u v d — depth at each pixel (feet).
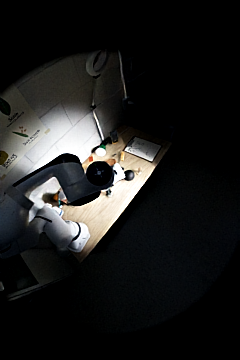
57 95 2.080
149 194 5.828
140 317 3.894
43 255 4.241
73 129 2.858
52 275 3.593
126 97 3.432
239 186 4.890
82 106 2.653
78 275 5.049
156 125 6.881
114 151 3.716
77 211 3.189
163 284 4.234
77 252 2.767
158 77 4.158
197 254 4.358
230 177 5.174
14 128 1.851
